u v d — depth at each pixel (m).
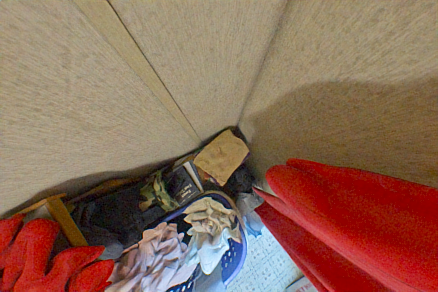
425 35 0.116
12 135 0.169
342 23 0.164
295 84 0.276
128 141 0.336
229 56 0.254
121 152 0.368
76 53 0.133
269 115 0.428
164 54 0.183
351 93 0.192
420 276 0.070
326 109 0.241
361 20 0.148
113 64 0.160
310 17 0.192
